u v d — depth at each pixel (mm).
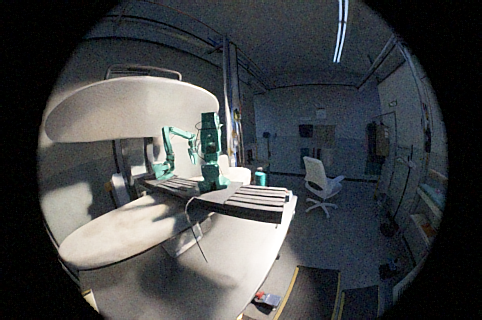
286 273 744
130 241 156
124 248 135
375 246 541
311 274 646
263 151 3697
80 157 267
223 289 218
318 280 555
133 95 289
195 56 994
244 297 190
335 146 2511
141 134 441
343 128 2266
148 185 467
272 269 820
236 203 275
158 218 260
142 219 241
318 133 2586
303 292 491
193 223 314
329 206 1647
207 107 689
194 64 1034
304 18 567
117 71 357
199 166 1361
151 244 199
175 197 363
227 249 389
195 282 231
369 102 1573
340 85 1843
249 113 2307
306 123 2800
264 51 1686
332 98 2197
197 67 1085
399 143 647
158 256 303
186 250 367
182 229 281
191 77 1059
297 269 752
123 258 123
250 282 243
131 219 228
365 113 1758
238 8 548
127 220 219
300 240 1126
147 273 206
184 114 591
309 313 269
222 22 827
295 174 3314
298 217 1562
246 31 1085
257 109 3434
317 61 1694
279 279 694
